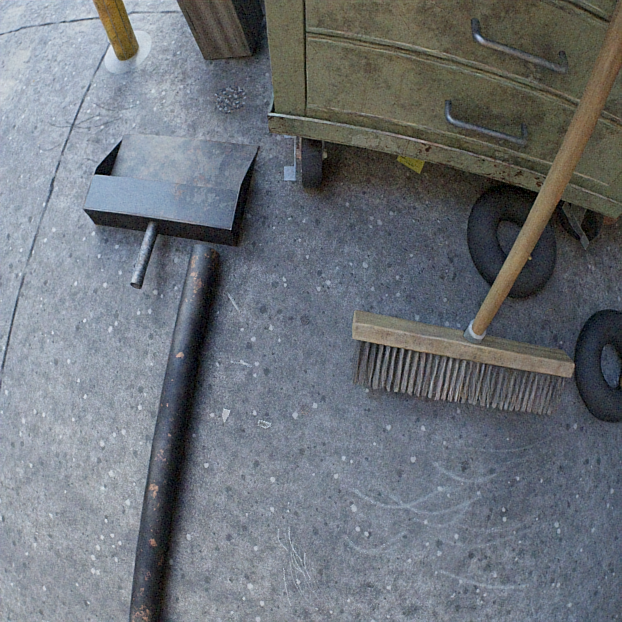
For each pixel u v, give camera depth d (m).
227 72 1.080
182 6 0.925
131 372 0.896
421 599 0.777
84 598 0.774
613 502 0.801
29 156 1.041
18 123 1.075
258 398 0.882
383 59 0.628
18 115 1.083
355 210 0.977
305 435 0.864
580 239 0.884
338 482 0.840
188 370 0.846
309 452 0.856
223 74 1.079
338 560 0.802
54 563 0.791
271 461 0.852
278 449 0.858
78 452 0.854
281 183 0.995
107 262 0.957
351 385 0.886
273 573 0.797
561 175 0.482
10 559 0.786
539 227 0.555
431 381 0.821
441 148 0.774
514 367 0.789
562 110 0.605
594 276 0.934
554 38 0.491
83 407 0.878
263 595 0.786
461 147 0.775
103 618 0.764
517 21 0.492
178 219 0.896
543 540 0.793
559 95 0.577
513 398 0.811
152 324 0.921
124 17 0.991
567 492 0.816
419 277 0.938
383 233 0.963
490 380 0.824
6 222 0.993
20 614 0.752
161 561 0.763
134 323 0.922
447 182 0.993
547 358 0.779
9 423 0.867
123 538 0.811
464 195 0.985
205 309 0.886
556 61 0.525
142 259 0.884
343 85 0.699
